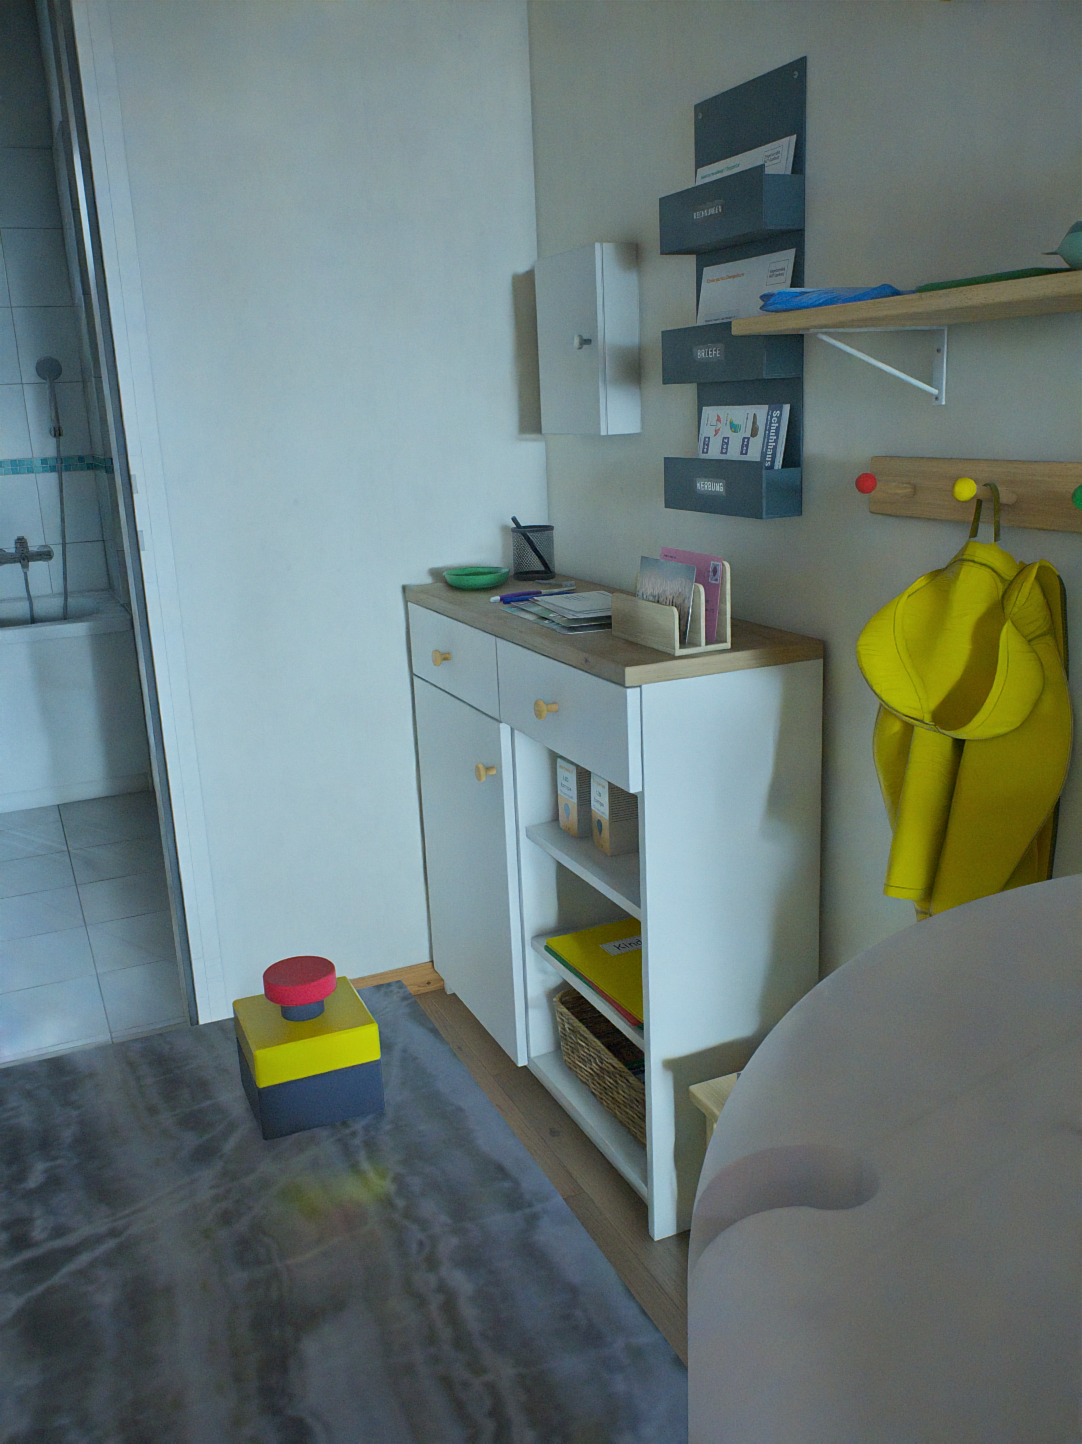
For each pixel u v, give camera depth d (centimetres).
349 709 240.9
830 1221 9.0
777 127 163.6
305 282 220.4
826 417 163.5
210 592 225.5
